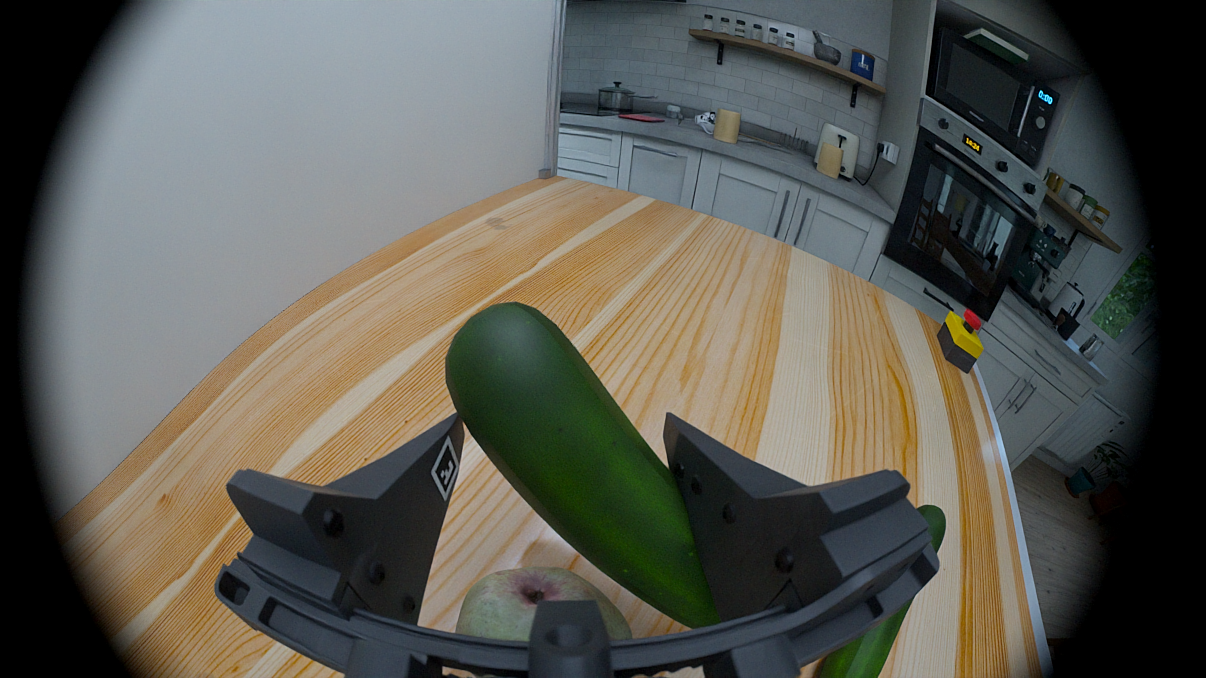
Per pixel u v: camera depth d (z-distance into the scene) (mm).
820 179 891
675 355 315
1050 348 460
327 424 225
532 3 419
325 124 276
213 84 116
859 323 381
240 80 142
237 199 213
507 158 586
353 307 338
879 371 313
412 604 66
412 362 286
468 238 464
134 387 122
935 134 543
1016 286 613
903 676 74
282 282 313
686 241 496
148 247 119
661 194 1253
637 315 355
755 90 1263
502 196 595
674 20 1212
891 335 369
